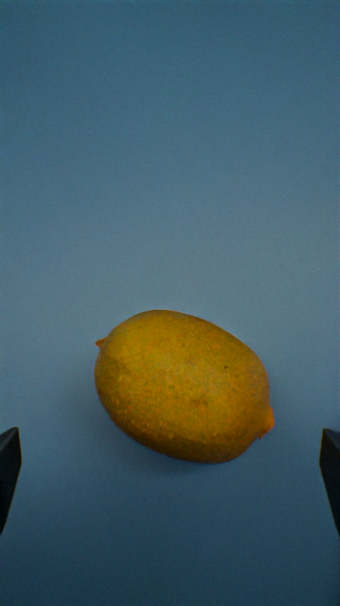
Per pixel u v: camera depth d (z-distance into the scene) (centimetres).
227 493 17.4
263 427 14.2
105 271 18.8
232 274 18.7
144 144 19.7
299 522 17.2
